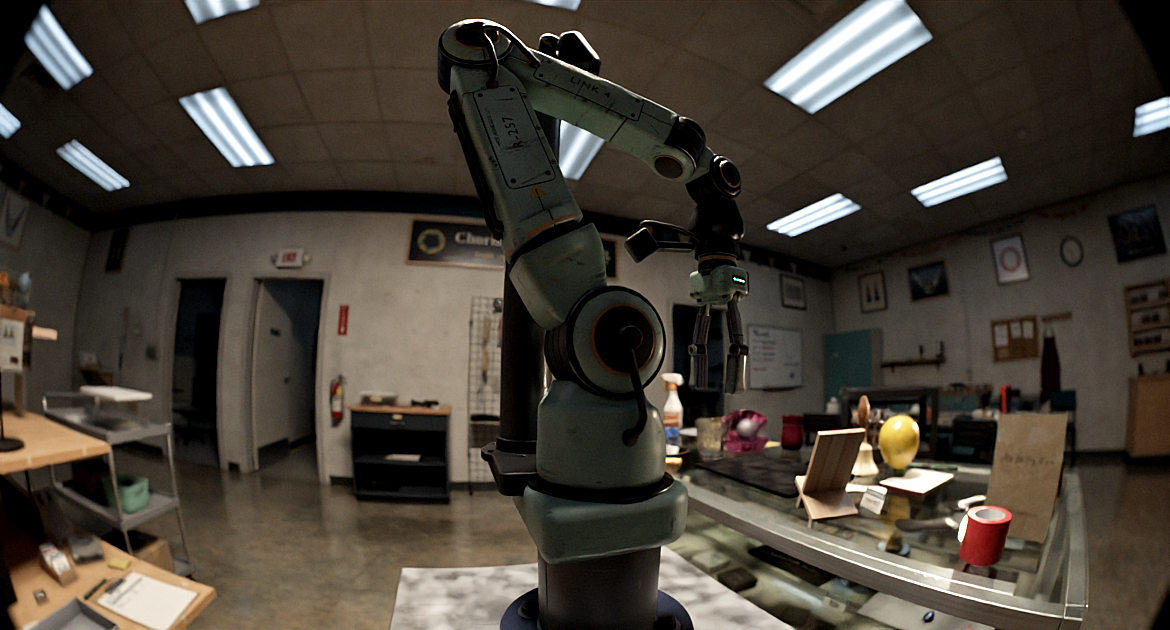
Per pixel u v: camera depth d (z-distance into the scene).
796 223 3.939
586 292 0.253
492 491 3.393
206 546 1.150
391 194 3.337
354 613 1.160
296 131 2.045
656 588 0.242
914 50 1.087
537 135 0.256
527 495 0.244
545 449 0.246
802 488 0.449
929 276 3.638
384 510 2.531
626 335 0.234
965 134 1.527
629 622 0.217
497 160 0.245
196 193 2.344
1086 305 1.259
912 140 1.898
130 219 1.967
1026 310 2.167
